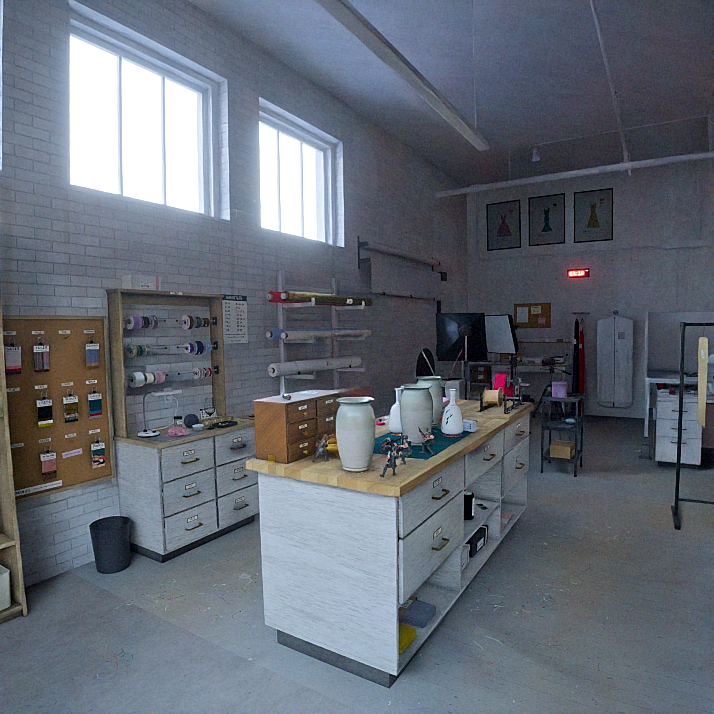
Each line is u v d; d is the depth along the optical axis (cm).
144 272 353.1
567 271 834.2
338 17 217.7
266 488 227.2
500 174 845.2
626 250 783.2
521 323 884.3
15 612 252.3
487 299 915.7
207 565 317.2
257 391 456.3
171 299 371.6
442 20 409.9
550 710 186.0
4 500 253.4
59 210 299.5
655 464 523.8
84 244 314.3
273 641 236.4
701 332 712.1
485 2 384.8
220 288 415.4
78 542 313.7
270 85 460.3
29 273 285.7
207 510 343.7
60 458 301.7
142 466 319.7
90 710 188.0
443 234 829.1
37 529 291.5
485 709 188.5
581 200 816.2
